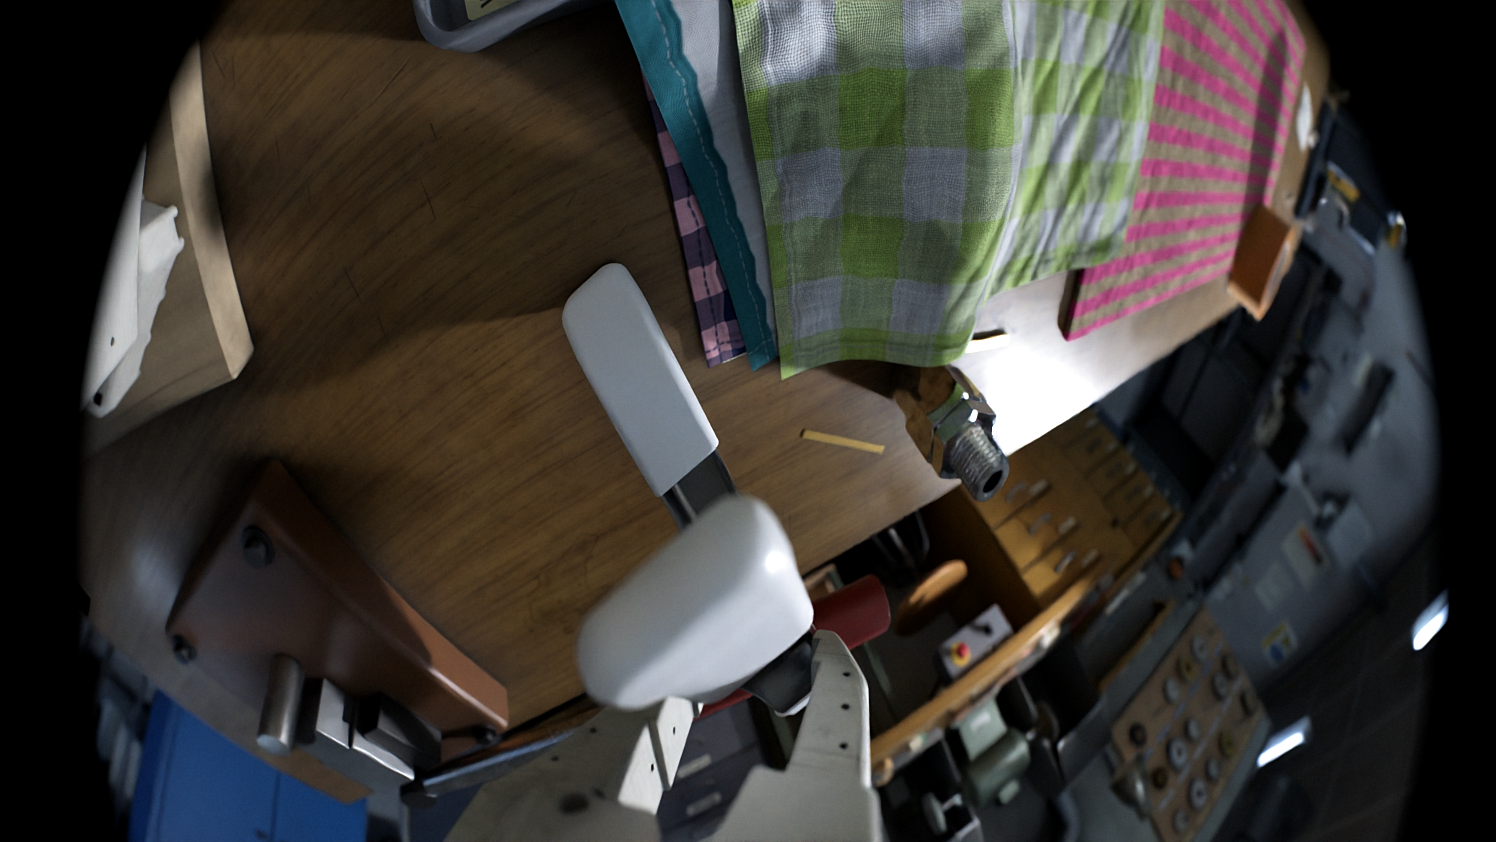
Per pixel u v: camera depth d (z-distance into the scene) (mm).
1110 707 1519
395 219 76
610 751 73
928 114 90
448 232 87
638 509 179
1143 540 1436
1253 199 199
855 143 99
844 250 128
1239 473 2048
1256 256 220
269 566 85
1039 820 1393
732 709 1324
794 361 161
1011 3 82
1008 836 1399
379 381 98
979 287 131
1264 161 167
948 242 115
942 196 106
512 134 80
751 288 135
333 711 121
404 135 66
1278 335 1409
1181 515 1416
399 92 58
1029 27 93
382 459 113
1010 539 1379
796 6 66
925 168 102
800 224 121
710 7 63
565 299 115
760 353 153
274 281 62
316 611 105
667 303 131
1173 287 233
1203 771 1198
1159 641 1580
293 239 60
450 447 124
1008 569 1371
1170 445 2523
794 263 132
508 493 146
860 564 2171
